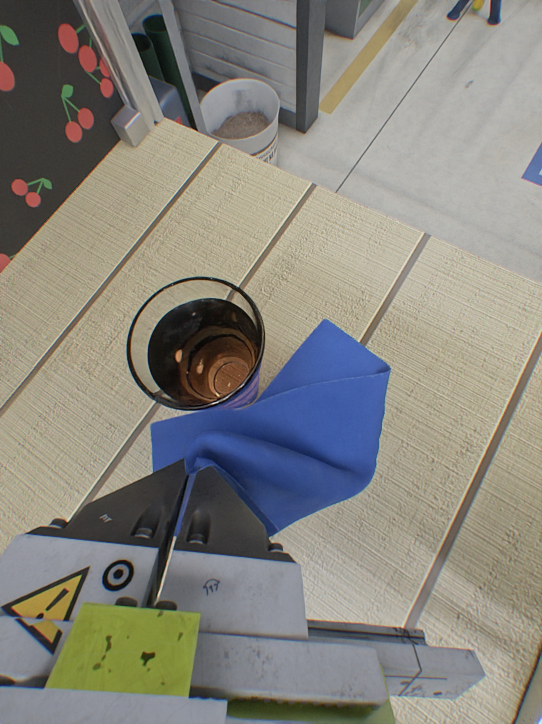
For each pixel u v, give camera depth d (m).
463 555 0.255
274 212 0.361
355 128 1.376
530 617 0.241
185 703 0.062
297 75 1.191
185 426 0.300
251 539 0.111
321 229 0.349
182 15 1.258
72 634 0.068
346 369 0.303
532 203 1.205
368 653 0.084
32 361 0.335
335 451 0.283
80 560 0.090
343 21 1.485
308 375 0.305
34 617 0.077
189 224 0.366
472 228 1.197
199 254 0.354
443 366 0.297
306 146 1.372
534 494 0.263
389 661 0.092
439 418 0.285
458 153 1.295
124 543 0.099
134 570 0.091
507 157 1.270
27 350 0.339
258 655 0.079
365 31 1.535
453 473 0.272
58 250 0.372
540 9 1.477
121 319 0.340
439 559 0.256
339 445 0.283
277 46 1.150
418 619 0.246
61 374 0.328
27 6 0.277
